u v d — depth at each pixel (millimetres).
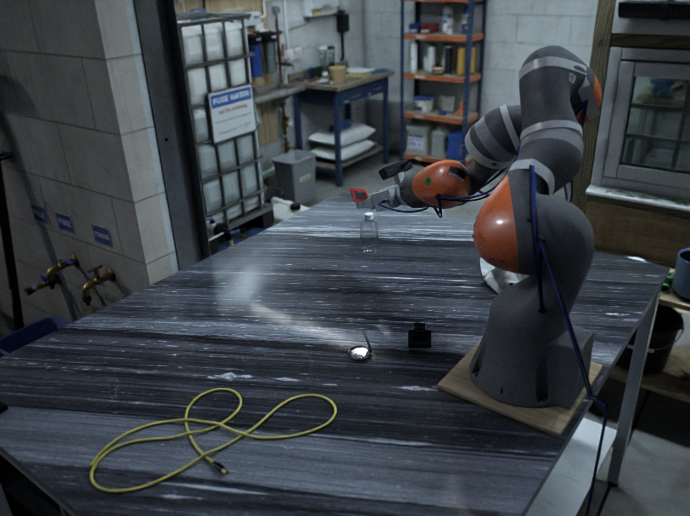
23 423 1372
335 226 2323
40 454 1283
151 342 1650
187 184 2260
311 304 1804
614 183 2597
